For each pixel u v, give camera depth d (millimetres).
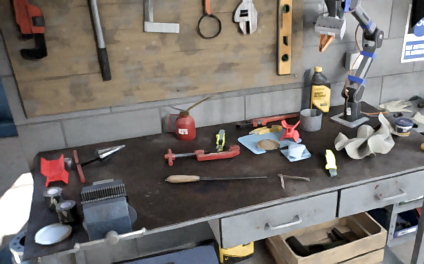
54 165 1505
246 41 1858
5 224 2726
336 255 1963
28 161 1729
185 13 1703
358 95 1951
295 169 1616
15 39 1509
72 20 1554
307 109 1974
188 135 1821
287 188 1495
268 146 1758
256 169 1614
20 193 3051
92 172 1584
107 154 1621
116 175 1566
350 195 1613
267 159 1686
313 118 1891
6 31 1487
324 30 1651
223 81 1897
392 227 2416
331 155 1672
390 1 2083
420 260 2002
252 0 1788
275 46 1924
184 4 1686
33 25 1479
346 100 1976
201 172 1591
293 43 1953
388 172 1602
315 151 1752
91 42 1612
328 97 2058
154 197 1438
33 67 1571
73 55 1607
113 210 1146
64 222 1304
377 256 2107
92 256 2046
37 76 1589
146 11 1632
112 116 1787
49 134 1716
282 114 2108
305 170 1610
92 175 1565
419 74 2370
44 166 1481
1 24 1473
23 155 3569
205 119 1966
